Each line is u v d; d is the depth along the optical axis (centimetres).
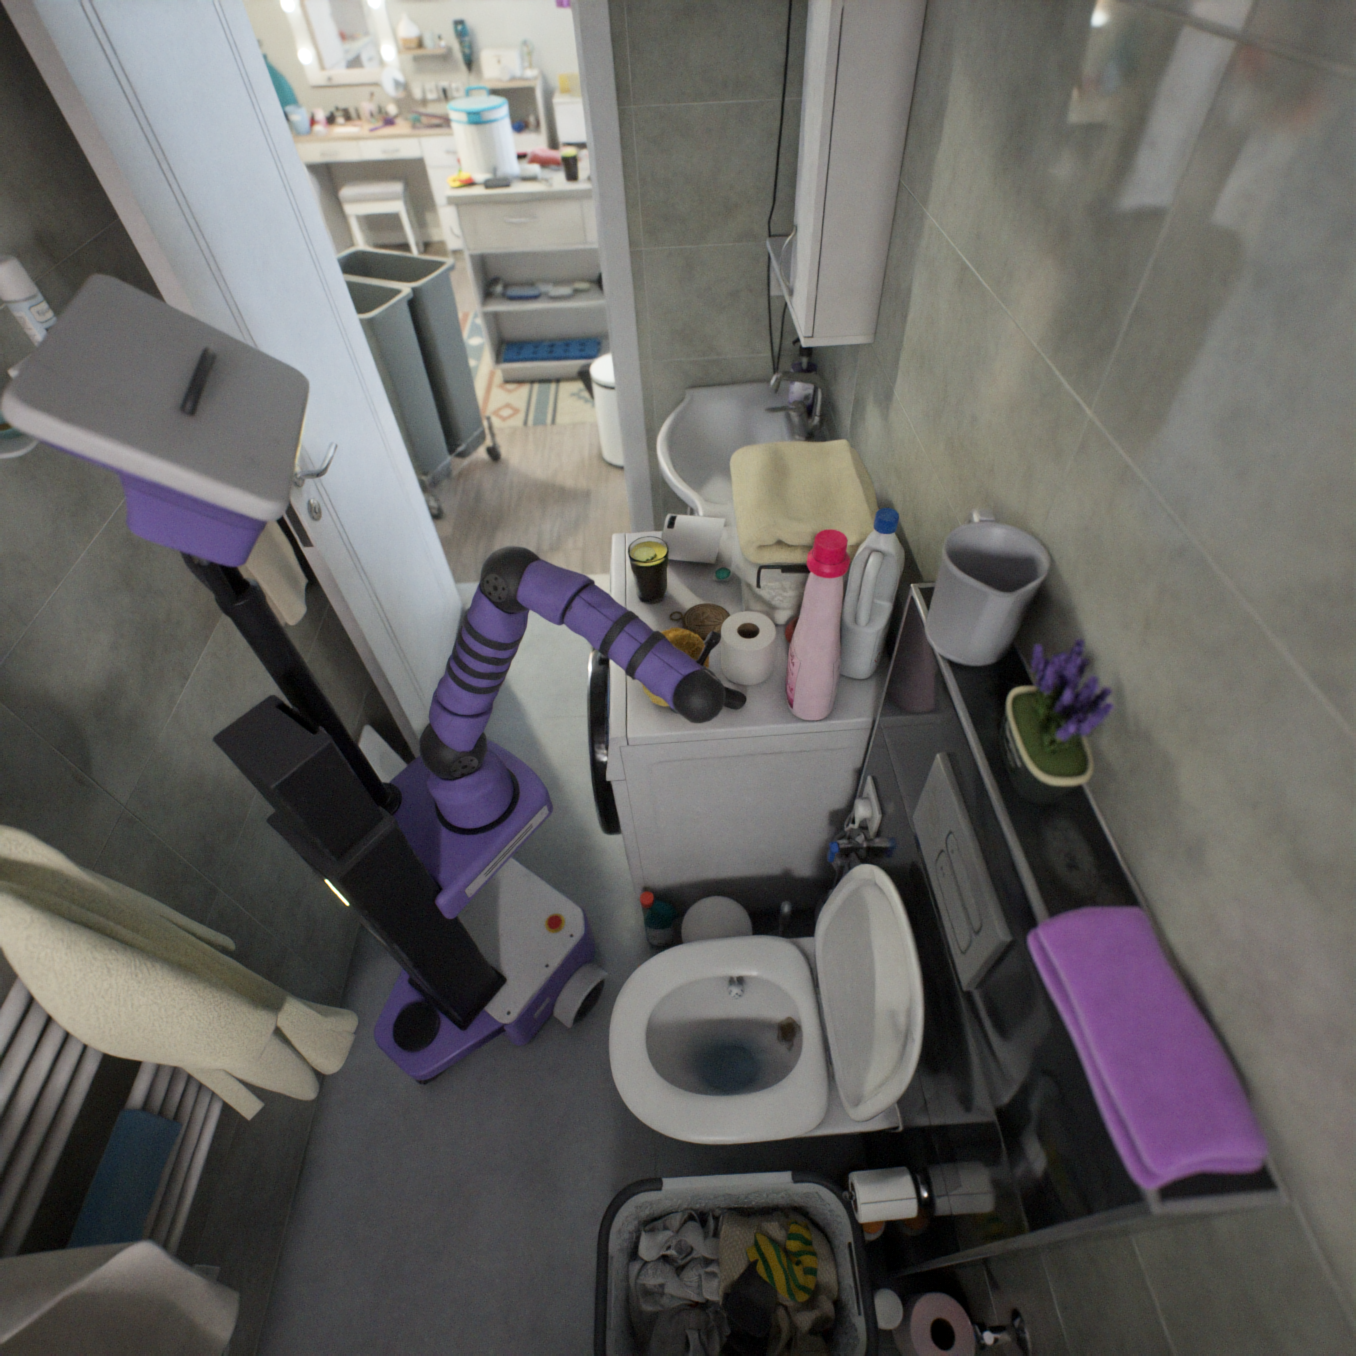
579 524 318.0
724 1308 130.5
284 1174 158.7
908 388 134.5
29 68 111.7
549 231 345.2
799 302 153.3
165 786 130.5
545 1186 162.0
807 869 182.5
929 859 102.2
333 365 185.0
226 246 141.2
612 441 336.0
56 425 66.4
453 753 124.6
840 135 125.9
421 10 454.7
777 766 147.2
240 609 100.0
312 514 166.4
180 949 111.4
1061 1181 72.8
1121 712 76.2
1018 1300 112.7
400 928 125.8
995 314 98.2
